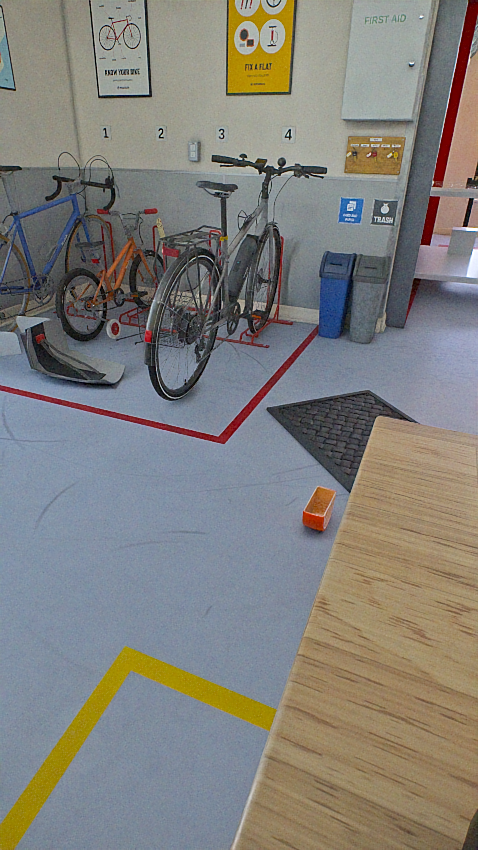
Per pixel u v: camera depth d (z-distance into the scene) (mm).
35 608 1279
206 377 2642
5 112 3034
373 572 199
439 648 169
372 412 2294
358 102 2729
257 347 3079
